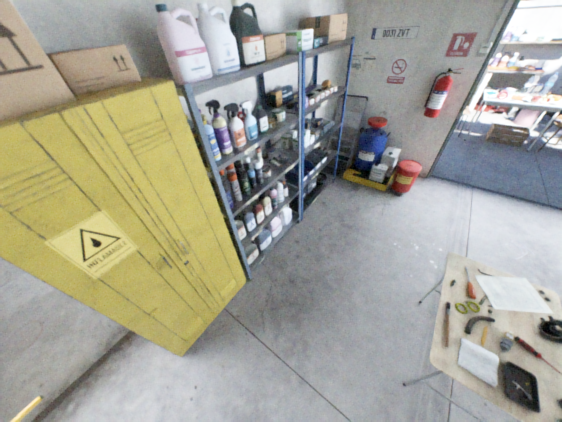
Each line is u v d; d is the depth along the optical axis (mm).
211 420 1396
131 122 798
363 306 1867
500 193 2800
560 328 1057
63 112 639
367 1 2406
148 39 1092
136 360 1686
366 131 2992
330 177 3166
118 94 741
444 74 2378
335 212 2771
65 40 867
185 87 911
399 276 2049
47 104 654
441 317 1141
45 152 641
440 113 2607
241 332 1785
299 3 1868
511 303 1163
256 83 1809
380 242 2363
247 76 1163
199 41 959
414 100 2690
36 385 1605
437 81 2350
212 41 1020
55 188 690
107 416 1446
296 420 1367
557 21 3814
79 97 743
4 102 584
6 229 633
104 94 746
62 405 1506
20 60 583
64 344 1812
